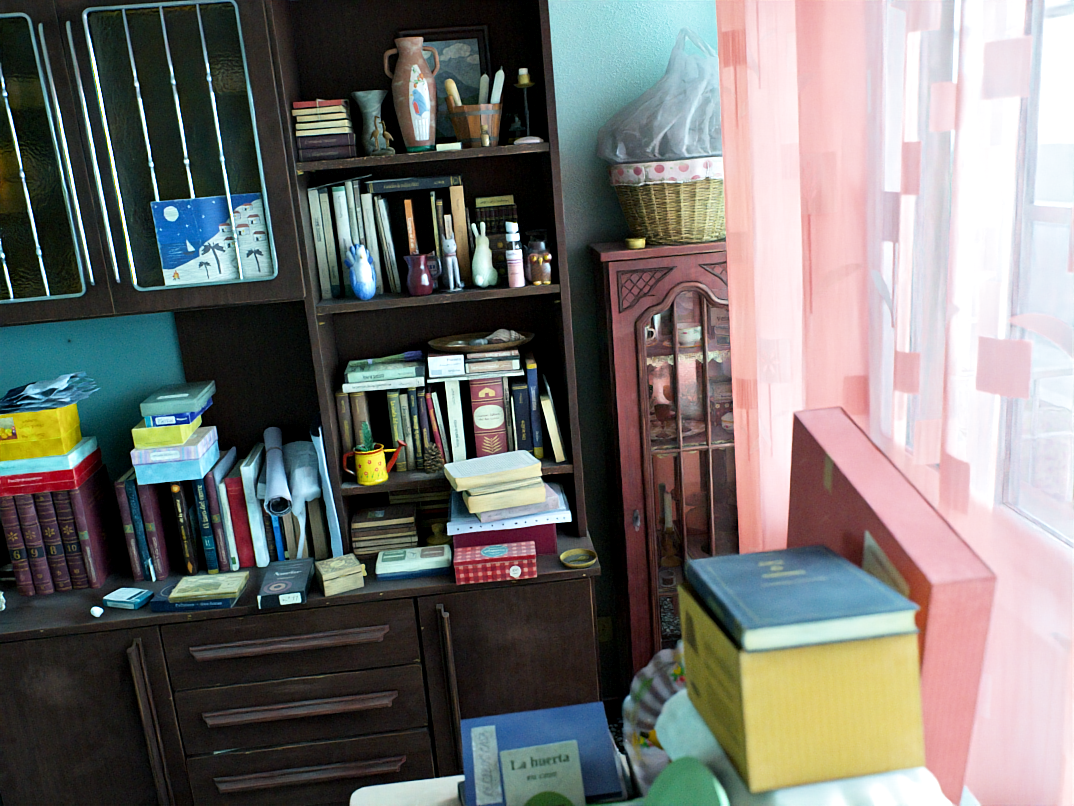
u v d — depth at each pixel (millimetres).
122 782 2325
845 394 1627
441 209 2333
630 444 2449
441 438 2441
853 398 1628
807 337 1624
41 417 2268
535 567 2243
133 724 2289
